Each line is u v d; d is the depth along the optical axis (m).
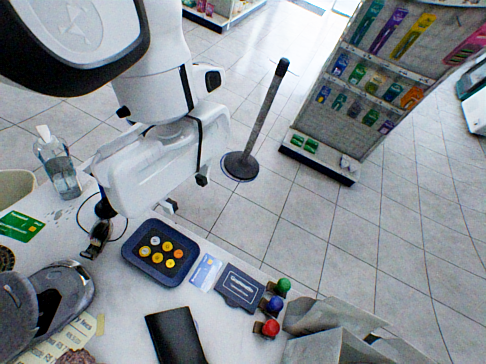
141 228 0.645
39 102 2.027
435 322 1.735
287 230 1.880
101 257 0.592
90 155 1.849
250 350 0.553
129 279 0.579
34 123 1.895
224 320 0.577
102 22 0.163
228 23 3.608
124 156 0.268
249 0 4.281
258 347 0.560
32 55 0.146
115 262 0.593
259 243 1.759
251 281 0.632
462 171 2.944
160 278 0.589
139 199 0.292
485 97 3.674
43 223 0.604
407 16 1.585
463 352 1.675
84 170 0.816
